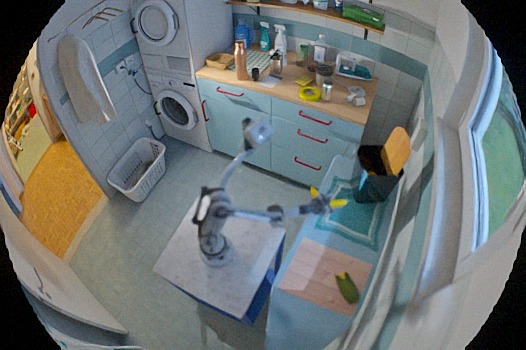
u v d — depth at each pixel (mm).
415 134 1197
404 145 933
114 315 1591
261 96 1671
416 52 1393
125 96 1976
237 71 1630
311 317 895
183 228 1166
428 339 350
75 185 2344
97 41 1391
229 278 1032
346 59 1637
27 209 2124
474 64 604
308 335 850
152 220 2122
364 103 1513
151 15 1455
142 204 2214
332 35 1664
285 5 1441
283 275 1004
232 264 1068
